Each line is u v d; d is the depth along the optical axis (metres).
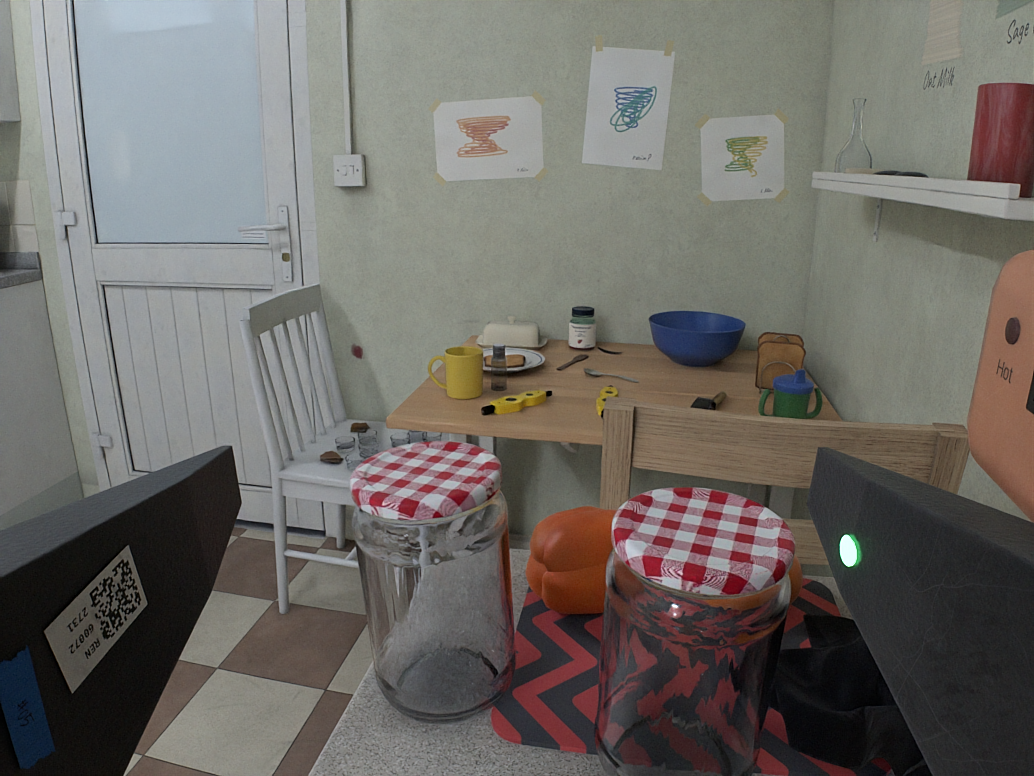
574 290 1.907
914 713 0.077
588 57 1.722
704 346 1.603
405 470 0.385
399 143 1.881
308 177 1.960
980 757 0.066
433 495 0.350
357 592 2.010
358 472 0.382
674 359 1.680
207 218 2.079
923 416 0.992
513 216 1.880
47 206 2.163
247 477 2.333
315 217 1.991
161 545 0.081
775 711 0.395
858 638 0.430
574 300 1.916
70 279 2.227
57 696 0.063
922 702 0.075
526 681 0.425
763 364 1.470
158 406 2.323
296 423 1.856
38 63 2.020
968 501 0.077
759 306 1.821
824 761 0.352
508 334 1.818
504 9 1.726
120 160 2.081
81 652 0.066
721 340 1.599
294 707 1.556
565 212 1.850
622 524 0.320
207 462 0.092
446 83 1.809
